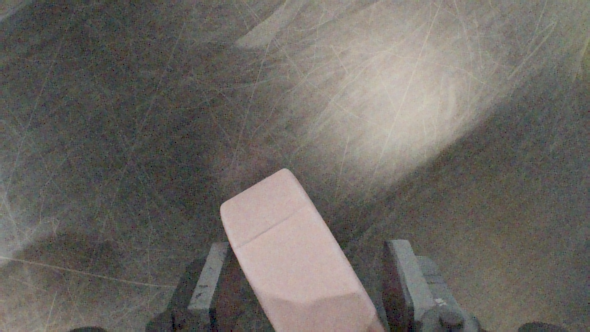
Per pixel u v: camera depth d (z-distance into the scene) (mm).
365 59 187
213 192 186
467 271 207
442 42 191
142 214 183
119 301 186
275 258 129
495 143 201
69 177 177
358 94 189
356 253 198
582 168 208
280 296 126
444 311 109
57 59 171
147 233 184
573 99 203
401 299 123
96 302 185
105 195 180
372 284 201
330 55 185
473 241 206
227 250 143
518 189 205
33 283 180
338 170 192
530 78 199
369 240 198
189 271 140
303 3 181
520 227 208
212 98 181
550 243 211
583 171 209
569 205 210
